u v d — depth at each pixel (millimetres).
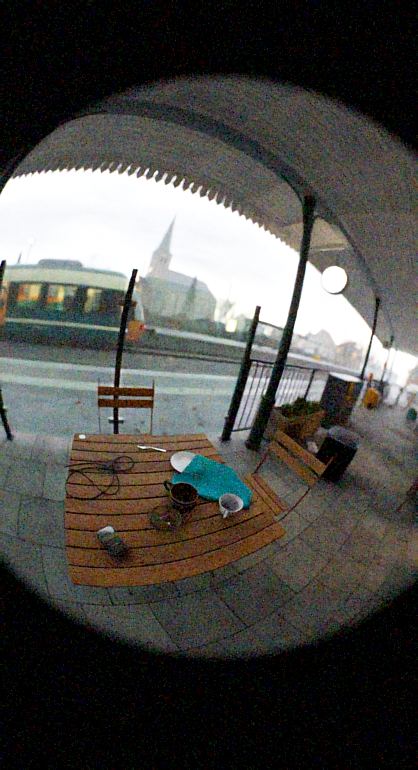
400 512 911
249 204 2370
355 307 5301
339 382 2959
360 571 443
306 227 1619
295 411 2422
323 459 1993
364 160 534
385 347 7788
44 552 288
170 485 594
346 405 3265
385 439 2924
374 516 1008
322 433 2921
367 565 469
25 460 826
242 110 454
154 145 1029
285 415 2325
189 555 336
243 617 299
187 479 652
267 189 1786
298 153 959
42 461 949
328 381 3159
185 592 465
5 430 835
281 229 2841
